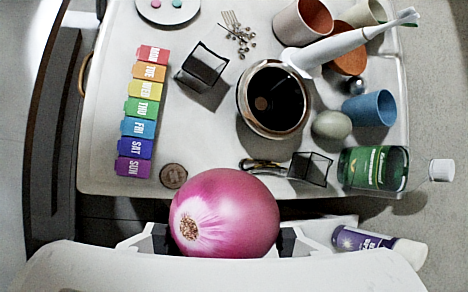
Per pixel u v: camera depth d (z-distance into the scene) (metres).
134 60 0.346
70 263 0.101
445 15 0.357
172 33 0.370
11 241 0.296
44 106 0.743
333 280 0.105
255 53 0.426
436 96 0.400
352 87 0.488
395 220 0.463
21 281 0.072
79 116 0.894
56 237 0.815
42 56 0.336
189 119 0.377
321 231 0.497
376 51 0.519
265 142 0.426
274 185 0.431
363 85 0.478
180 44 0.375
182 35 0.376
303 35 0.398
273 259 0.125
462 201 0.328
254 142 0.418
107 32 0.328
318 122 0.429
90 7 1.021
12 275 0.286
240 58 0.410
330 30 0.399
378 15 0.472
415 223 0.416
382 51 0.503
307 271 0.113
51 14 0.336
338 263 0.118
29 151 0.353
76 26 0.871
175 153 0.367
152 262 0.114
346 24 0.458
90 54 0.415
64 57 0.772
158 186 0.355
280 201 0.856
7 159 0.306
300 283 0.105
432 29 0.394
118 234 1.058
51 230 0.809
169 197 0.360
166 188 0.359
